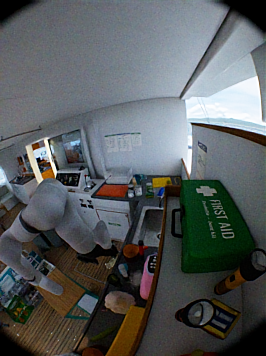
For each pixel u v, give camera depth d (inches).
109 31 6.97
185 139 60.65
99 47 10.25
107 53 12.32
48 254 63.66
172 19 4.32
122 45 10.52
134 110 61.90
